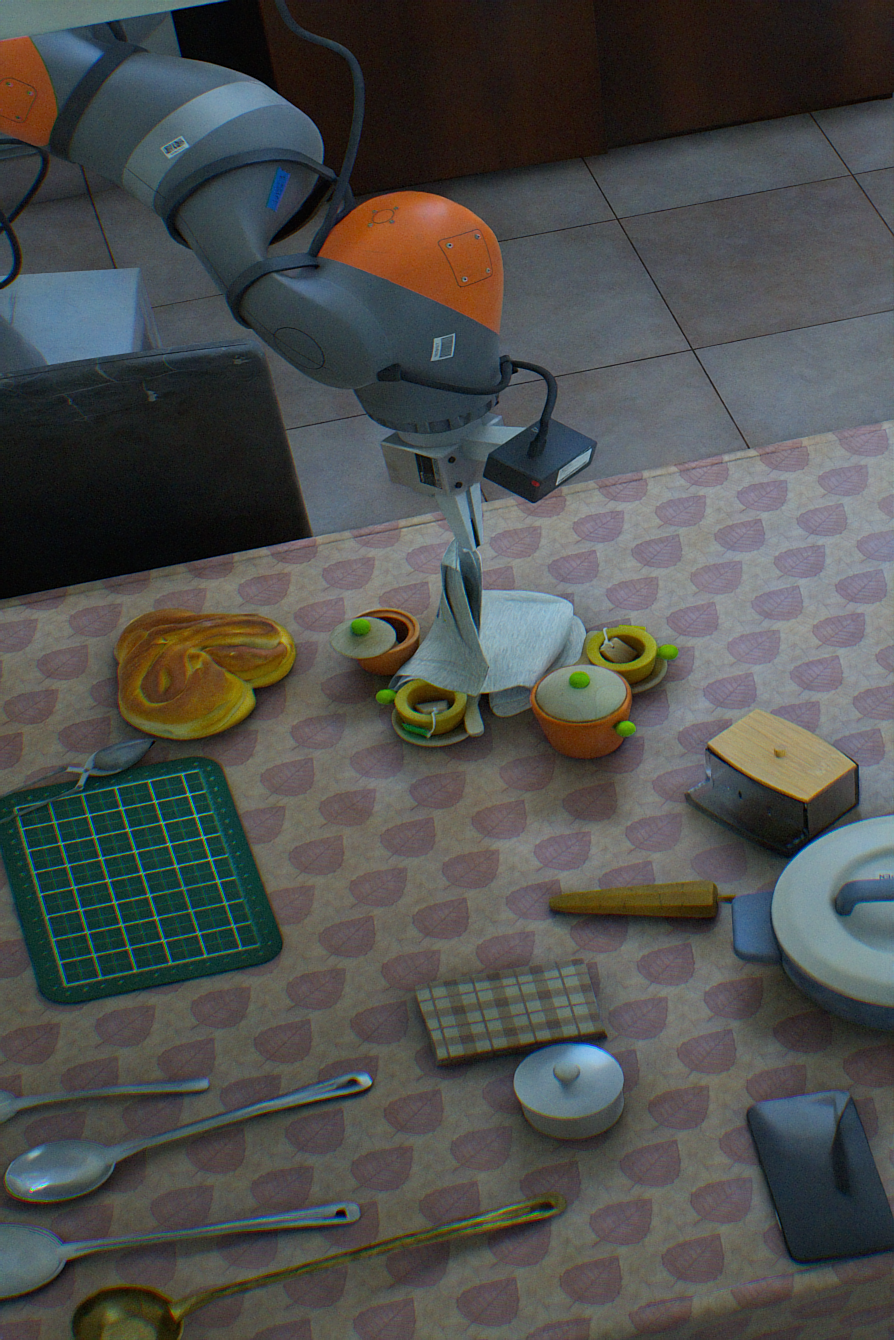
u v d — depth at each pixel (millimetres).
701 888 2260
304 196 2251
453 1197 2083
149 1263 2044
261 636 2464
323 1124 2135
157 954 2256
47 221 4065
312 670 2485
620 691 2367
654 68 4020
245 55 4181
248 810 2370
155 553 2682
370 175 4024
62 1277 2036
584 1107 2087
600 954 2249
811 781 2291
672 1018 2201
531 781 2385
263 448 2623
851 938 2153
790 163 4108
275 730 2435
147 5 81
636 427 3710
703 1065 2167
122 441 2584
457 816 2359
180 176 2199
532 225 4022
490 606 2493
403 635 2481
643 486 2644
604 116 4064
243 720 2444
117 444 2585
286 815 2365
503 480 2222
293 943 2265
